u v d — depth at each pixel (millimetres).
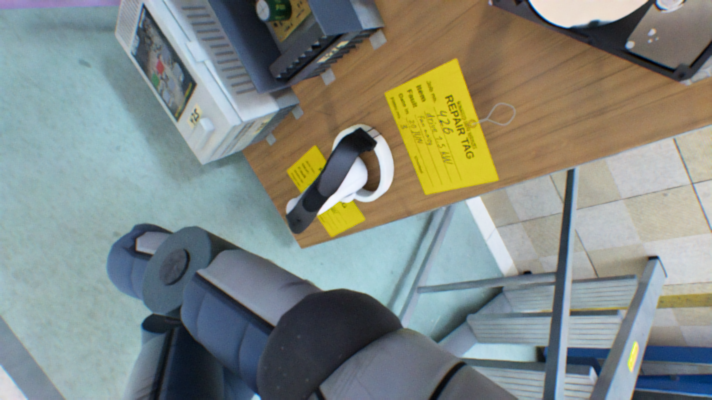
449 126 368
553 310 549
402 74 375
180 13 404
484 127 349
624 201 1019
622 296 911
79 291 477
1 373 411
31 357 431
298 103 483
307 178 541
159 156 590
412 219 997
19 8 515
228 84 414
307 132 498
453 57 336
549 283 1031
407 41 356
